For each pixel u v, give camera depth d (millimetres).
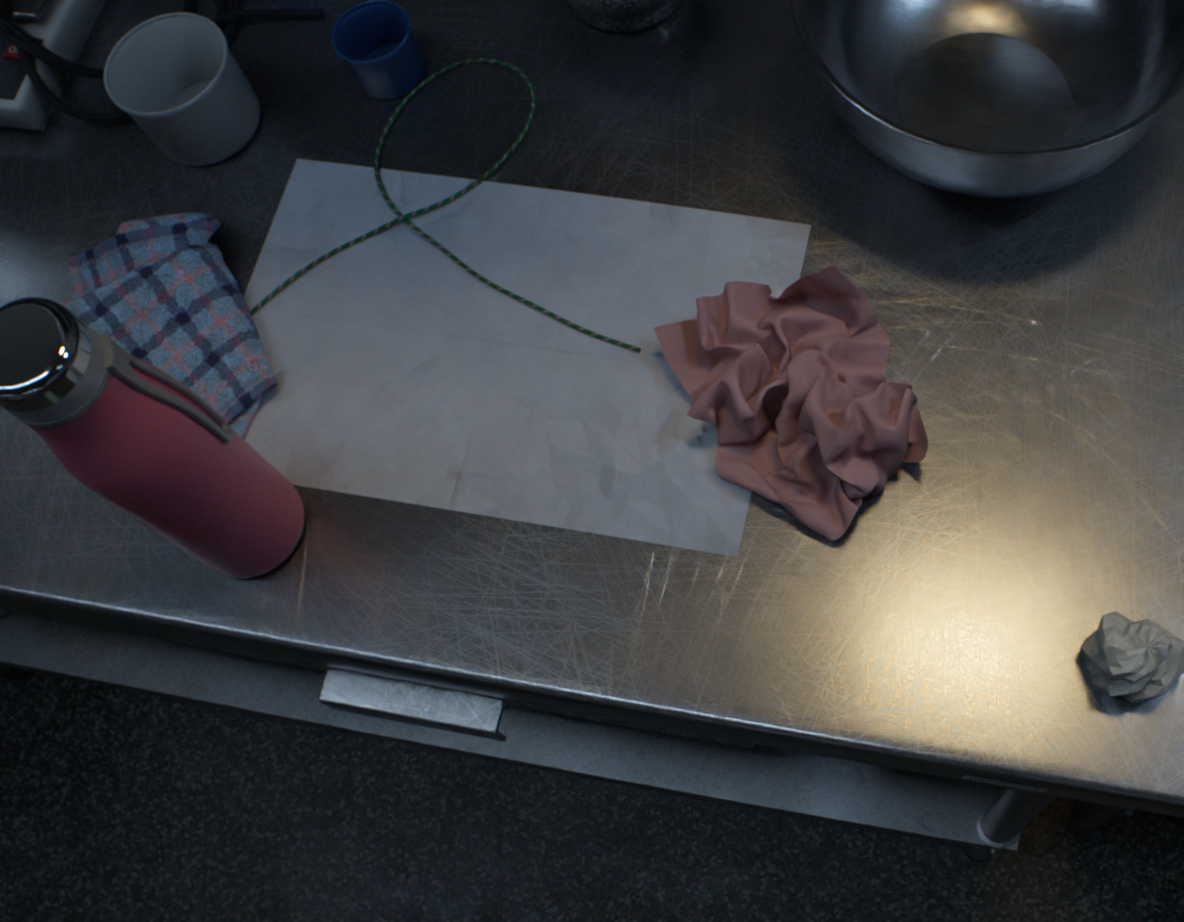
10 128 774
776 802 1296
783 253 744
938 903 1513
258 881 1514
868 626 680
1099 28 766
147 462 546
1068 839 1535
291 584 685
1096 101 762
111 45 792
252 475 626
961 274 741
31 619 1347
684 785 1300
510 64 781
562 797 1547
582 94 778
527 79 778
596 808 1543
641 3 749
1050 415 715
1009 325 731
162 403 545
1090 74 769
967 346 727
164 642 1340
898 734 663
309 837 1530
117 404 518
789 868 1524
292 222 751
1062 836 1536
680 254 744
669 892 1515
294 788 1547
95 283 724
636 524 695
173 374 703
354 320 731
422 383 720
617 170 761
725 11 797
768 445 706
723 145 767
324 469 704
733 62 785
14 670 1548
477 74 783
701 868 1524
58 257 745
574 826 1537
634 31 792
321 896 1510
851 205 754
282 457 706
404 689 768
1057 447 710
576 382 720
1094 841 1535
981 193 700
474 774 1554
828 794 1298
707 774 1303
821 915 1509
